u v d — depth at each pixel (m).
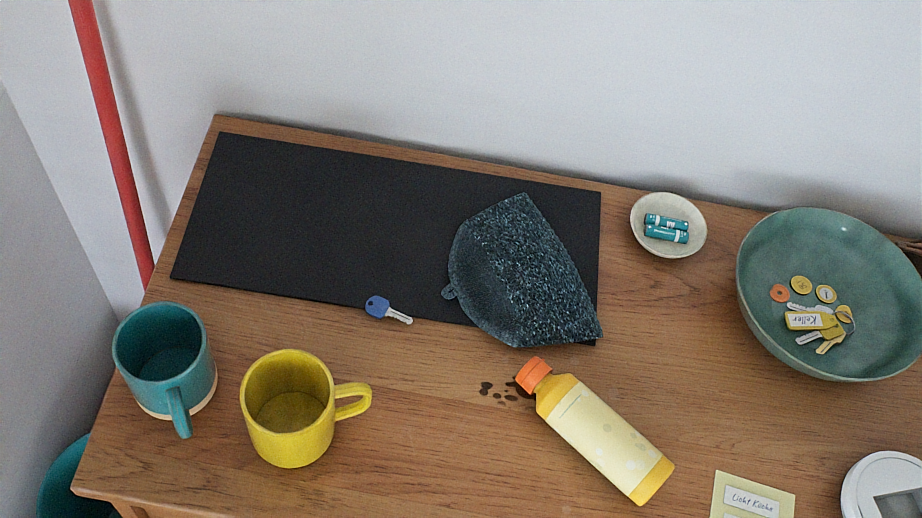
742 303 0.911
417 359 0.910
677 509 0.848
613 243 1.007
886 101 0.894
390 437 0.863
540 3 0.858
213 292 0.931
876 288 0.977
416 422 0.873
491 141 1.046
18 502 1.364
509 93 0.972
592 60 0.911
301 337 0.912
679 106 0.947
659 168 1.038
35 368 1.339
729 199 1.066
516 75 0.947
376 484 0.837
